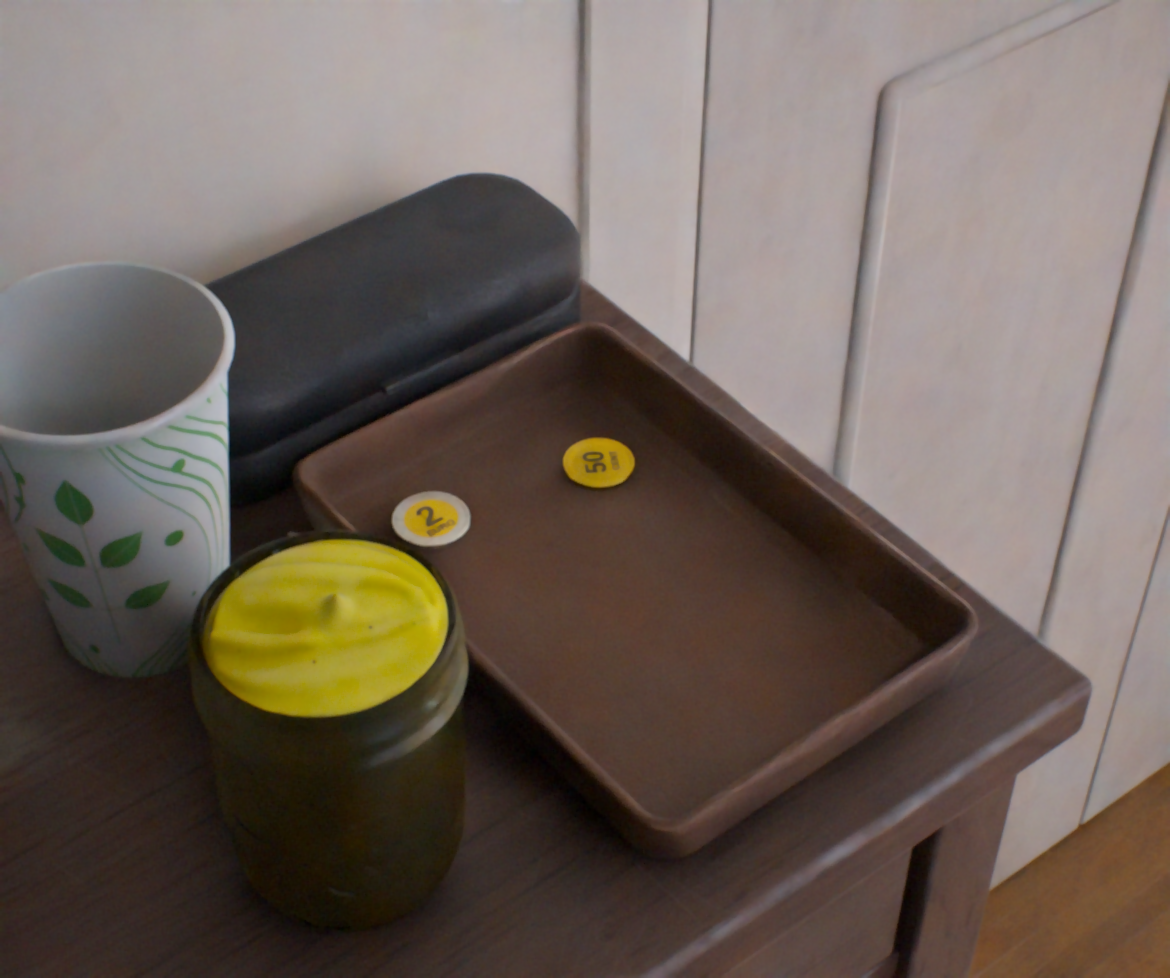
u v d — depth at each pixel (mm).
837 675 621
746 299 939
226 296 686
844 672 621
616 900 565
